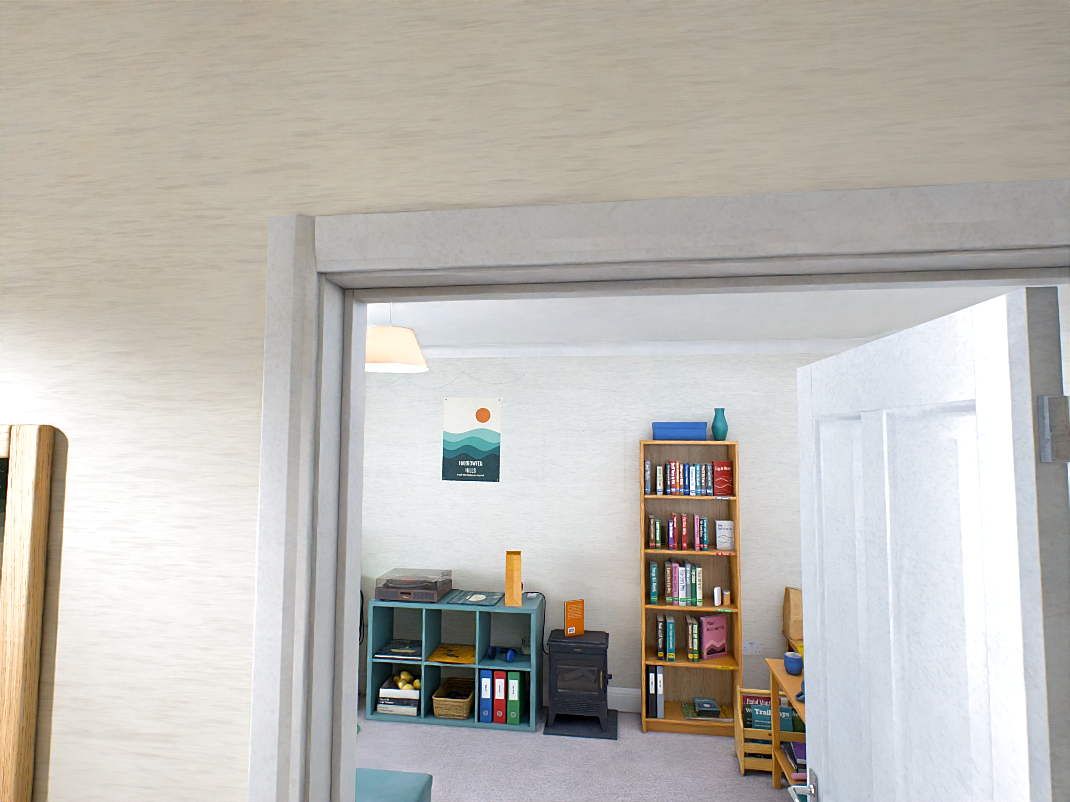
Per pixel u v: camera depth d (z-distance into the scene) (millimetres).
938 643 907
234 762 681
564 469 4279
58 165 770
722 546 3898
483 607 3891
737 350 4159
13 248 771
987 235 599
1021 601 722
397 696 3959
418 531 4399
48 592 730
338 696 721
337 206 711
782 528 4046
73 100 773
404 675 4097
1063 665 682
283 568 673
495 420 4373
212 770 684
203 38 753
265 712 665
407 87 709
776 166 642
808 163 638
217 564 701
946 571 885
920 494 957
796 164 639
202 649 696
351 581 745
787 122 644
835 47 642
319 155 719
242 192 730
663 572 4110
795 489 4051
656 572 3886
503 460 4346
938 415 919
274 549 676
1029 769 709
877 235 612
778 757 3122
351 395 748
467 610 3905
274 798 657
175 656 700
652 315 3301
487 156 689
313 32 731
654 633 4091
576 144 675
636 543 4174
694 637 3831
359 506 797
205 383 719
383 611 4172
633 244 647
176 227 739
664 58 668
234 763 681
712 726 3767
